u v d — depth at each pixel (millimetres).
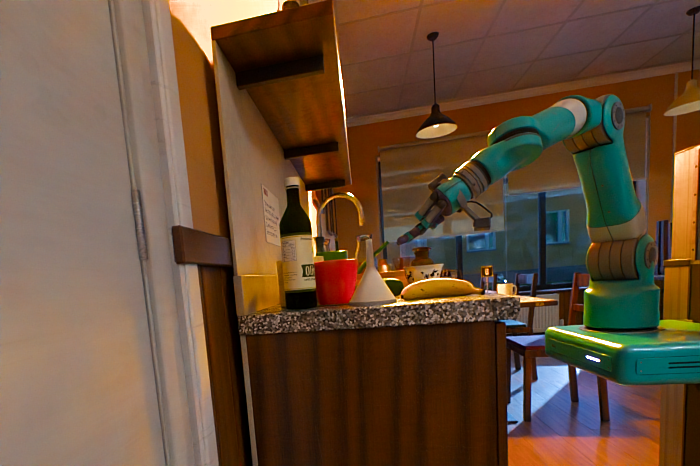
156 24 559
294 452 819
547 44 3481
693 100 3128
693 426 915
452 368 734
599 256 868
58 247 384
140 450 500
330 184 1903
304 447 813
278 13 714
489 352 717
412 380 751
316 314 762
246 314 802
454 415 744
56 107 393
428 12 2913
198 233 636
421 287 825
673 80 4126
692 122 4140
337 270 841
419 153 4673
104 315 446
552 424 2313
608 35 3426
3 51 336
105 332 446
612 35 3432
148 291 537
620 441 2032
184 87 671
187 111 677
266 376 809
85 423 406
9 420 321
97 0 468
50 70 388
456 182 672
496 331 712
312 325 766
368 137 4792
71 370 391
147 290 535
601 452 1936
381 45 3282
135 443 490
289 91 968
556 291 4577
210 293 723
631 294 829
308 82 932
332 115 1133
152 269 535
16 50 350
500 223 4591
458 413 742
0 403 314
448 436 751
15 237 337
